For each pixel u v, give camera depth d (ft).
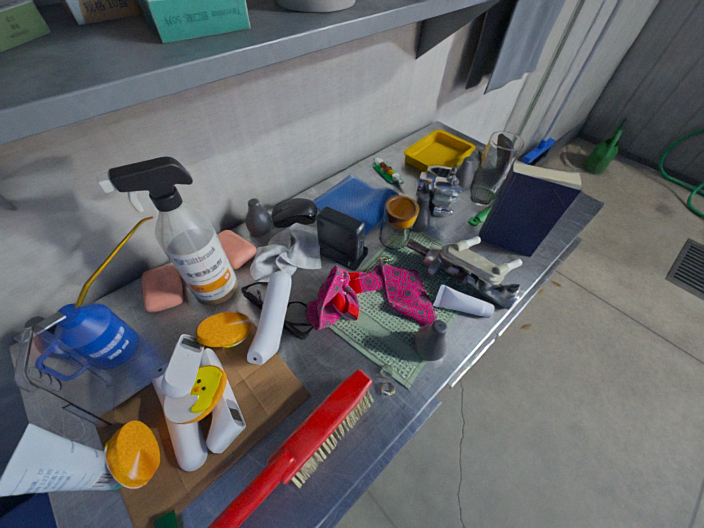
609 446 4.085
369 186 2.561
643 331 5.118
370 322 1.822
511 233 2.096
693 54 6.498
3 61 0.812
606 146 7.341
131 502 1.288
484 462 3.942
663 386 4.578
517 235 2.088
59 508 1.281
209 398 1.377
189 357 1.434
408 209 1.969
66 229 1.587
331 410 1.349
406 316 1.834
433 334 1.537
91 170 1.508
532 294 2.143
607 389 4.533
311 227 2.280
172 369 1.292
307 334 1.699
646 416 4.321
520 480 3.836
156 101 1.520
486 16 2.676
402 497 3.706
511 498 3.724
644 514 3.662
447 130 3.170
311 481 1.357
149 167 1.235
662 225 6.664
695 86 6.702
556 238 2.282
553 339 4.993
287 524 1.268
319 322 1.687
